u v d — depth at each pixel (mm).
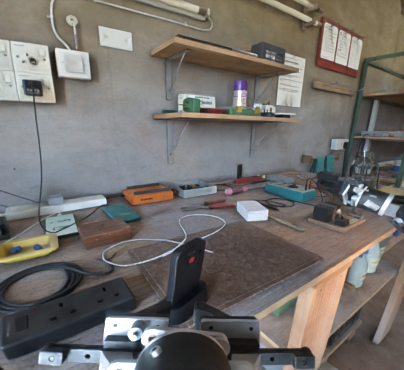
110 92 785
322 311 498
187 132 993
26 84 604
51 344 147
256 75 1103
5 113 647
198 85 962
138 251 487
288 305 791
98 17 706
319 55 1324
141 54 806
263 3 1031
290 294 373
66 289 358
